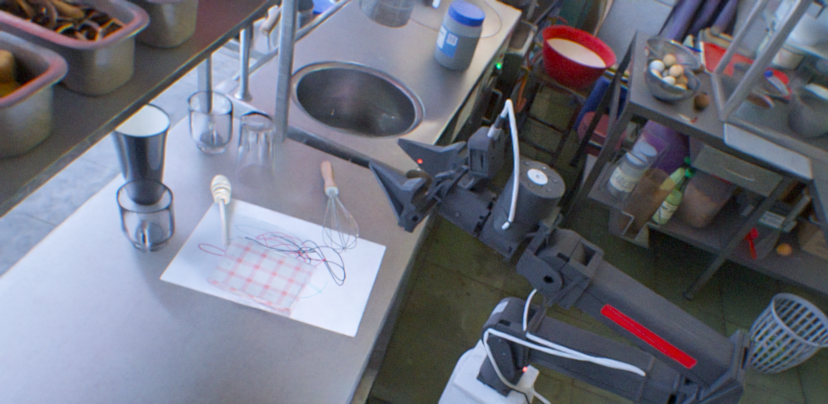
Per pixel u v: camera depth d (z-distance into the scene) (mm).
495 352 810
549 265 696
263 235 1000
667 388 734
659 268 2504
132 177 919
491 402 866
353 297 967
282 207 1057
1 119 489
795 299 2211
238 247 941
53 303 813
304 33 1496
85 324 806
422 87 1464
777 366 2178
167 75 662
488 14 1867
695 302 2422
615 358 763
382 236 1080
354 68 1446
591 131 2697
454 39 1501
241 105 1226
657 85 1937
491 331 796
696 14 2949
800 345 2249
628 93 2007
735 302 2498
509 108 632
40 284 826
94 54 569
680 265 2561
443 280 2102
